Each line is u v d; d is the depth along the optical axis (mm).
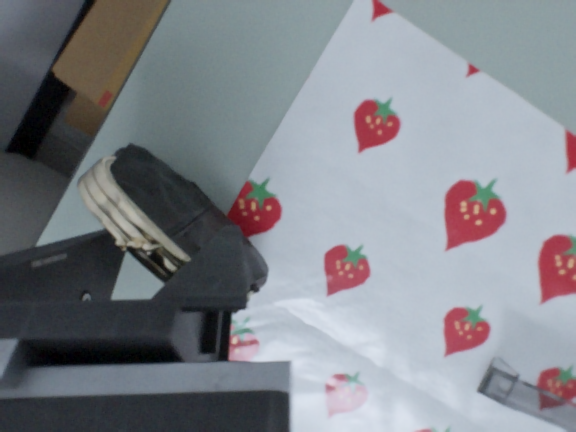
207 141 225
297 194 228
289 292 236
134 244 137
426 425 249
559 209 234
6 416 58
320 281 235
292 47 219
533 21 220
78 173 225
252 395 60
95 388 61
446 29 220
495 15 220
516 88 225
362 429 249
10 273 97
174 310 67
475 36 221
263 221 230
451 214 231
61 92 979
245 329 238
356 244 233
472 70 222
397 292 236
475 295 238
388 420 248
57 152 1026
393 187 229
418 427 249
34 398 60
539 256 236
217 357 125
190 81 220
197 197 199
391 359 243
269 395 61
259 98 222
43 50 857
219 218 202
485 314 240
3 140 900
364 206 230
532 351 243
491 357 244
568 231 235
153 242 145
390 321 239
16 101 869
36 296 107
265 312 237
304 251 233
